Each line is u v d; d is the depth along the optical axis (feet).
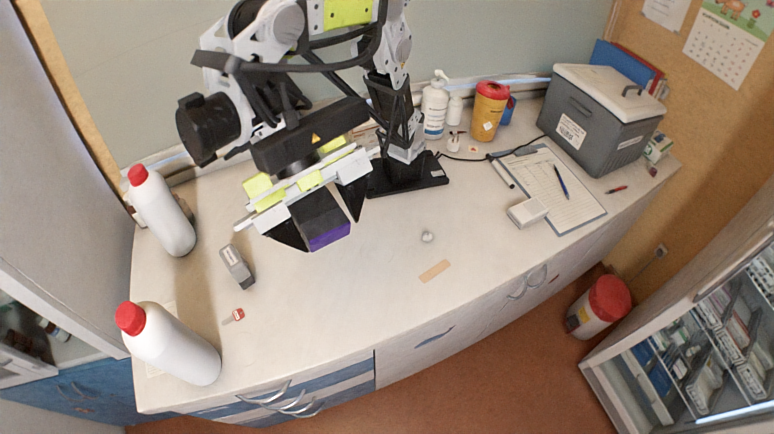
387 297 1.862
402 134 1.919
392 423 3.615
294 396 2.269
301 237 1.227
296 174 1.088
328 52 2.225
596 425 3.362
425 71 2.748
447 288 1.914
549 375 4.011
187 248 1.918
